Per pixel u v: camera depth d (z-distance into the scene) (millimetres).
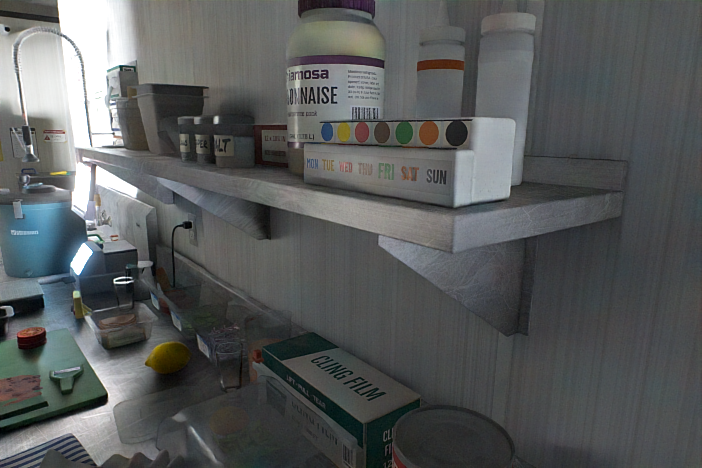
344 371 901
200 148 881
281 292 1269
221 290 1496
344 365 924
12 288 1565
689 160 508
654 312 554
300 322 1210
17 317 1476
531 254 665
